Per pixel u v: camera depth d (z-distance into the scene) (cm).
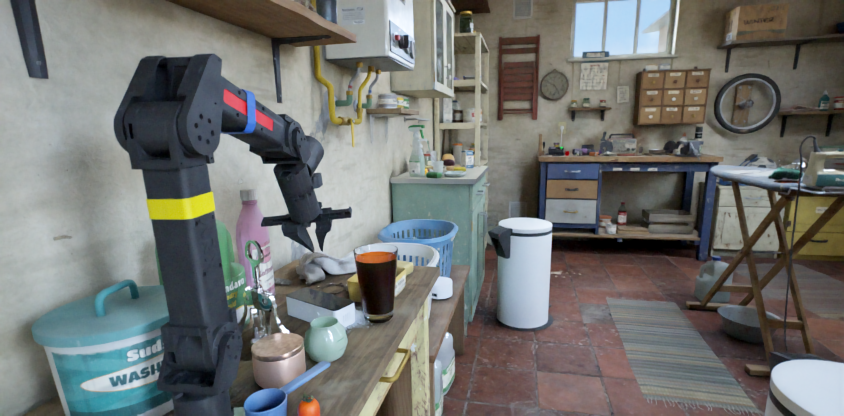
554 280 327.4
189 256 48.4
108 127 73.2
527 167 436.8
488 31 417.7
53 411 60.9
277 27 106.4
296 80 132.7
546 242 239.5
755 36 354.0
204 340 50.3
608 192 425.8
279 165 76.3
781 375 93.9
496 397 186.1
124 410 55.4
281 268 122.6
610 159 363.1
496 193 448.6
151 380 56.8
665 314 264.2
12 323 60.4
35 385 63.5
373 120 198.2
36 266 63.1
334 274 115.1
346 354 75.0
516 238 237.3
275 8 89.9
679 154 358.0
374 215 206.8
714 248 377.6
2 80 58.6
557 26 404.5
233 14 94.1
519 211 447.5
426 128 310.6
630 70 399.6
